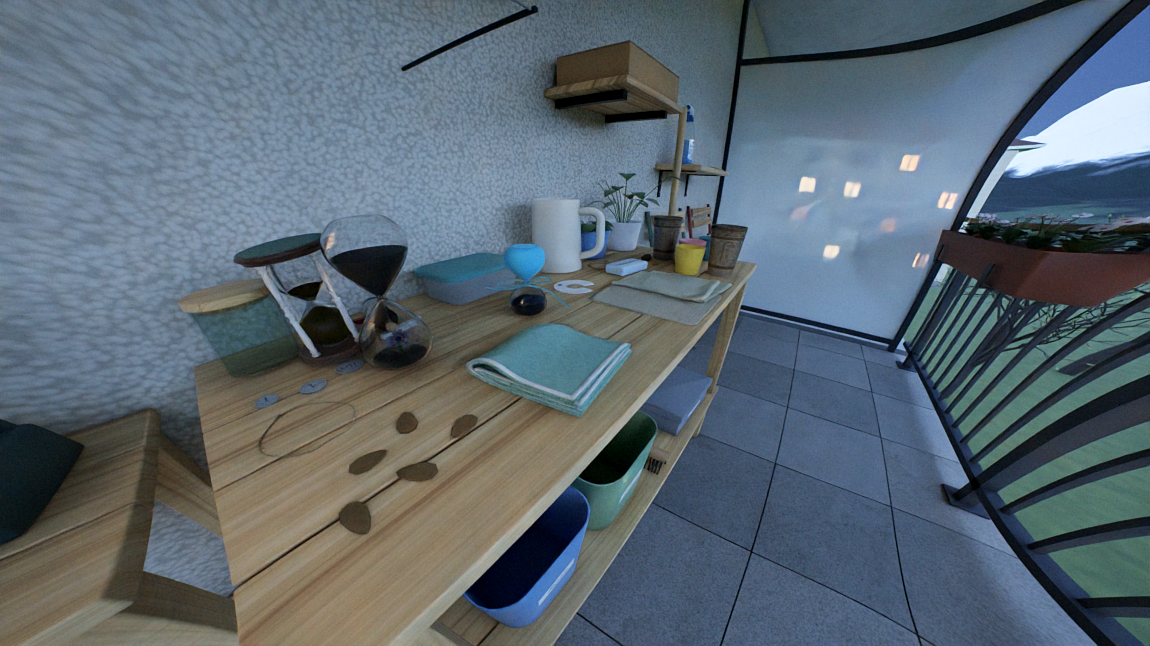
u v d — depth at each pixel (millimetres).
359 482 209
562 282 648
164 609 194
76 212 246
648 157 1141
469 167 589
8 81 221
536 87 637
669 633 606
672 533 842
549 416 284
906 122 1321
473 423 270
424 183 530
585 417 283
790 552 767
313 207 407
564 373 315
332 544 165
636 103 710
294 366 346
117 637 178
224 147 303
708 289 593
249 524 170
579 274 714
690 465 1073
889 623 594
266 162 341
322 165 395
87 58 234
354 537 171
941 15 1591
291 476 207
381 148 450
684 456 1112
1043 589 658
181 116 271
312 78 342
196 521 346
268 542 161
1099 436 627
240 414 264
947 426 1057
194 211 302
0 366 248
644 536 836
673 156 1315
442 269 526
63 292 254
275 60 307
